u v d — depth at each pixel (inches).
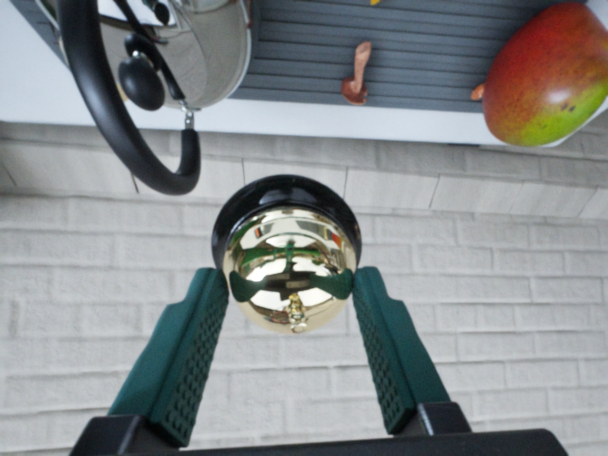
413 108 14.39
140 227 20.40
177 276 20.63
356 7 9.90
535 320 24.81
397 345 3.10
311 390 21.44
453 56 11.70
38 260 19.31
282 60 11.73
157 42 6.94
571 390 24.87
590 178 24.57
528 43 9.59
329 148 21.02
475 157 22.90
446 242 24.12
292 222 3.93
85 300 19.56
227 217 4.46
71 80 12.60
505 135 11.40
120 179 19.71
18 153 18.03
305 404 21.29
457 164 22.57
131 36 6.76
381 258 23.16
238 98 13.59
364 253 22.91
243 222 4.38
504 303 24.68
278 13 10.08
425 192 22.98
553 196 24.56
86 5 5.31
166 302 20.44
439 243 24.03
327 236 4.05
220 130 15.82
